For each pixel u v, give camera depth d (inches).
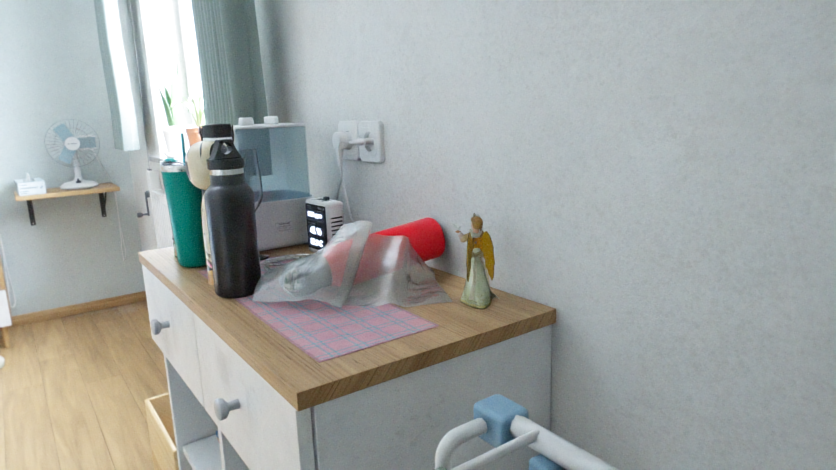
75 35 123.39
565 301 32.28
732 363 25.10
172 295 41.42
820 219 21.57
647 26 25.92
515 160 33.76
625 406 30.04
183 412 53.19
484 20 34.10
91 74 126.12
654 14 25.58
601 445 31.75
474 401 30.53
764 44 22.21
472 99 35.97
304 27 52.79
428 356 27.81
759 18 22.21
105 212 131.61
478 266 33.59
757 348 24.14
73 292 130.64
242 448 32.37
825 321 21.95
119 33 103.37
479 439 31.19
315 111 53.55
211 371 35.49
